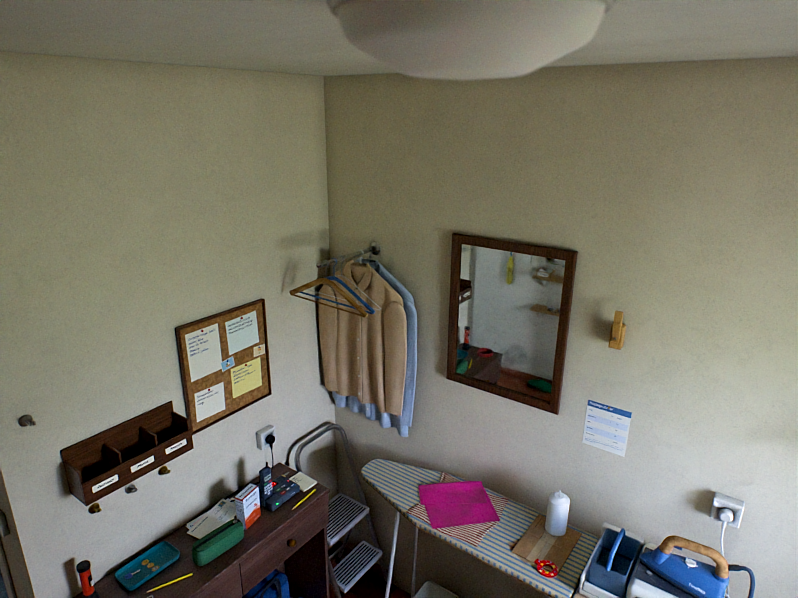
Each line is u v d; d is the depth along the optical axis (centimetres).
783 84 140.6
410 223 221.2
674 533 188.7
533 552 192.3
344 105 225.7
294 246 233.7
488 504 215.8
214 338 207.0
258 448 237.8
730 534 177.6
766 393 161.0
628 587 165.6
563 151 177.8
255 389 229.4
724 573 156.6
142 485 195.6
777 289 152.8
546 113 177.9
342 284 215.0
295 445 259.4
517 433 216.6
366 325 236.0
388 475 233.0
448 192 207.1
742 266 156.3
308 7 75.6
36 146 148.1
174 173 182.3
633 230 171.3
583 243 181.7
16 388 155.7
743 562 177.5
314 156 233.0
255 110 203.8
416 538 247.2
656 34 99.9
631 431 188.5
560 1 50.2
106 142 162.7
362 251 227.0
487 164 194.8
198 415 207.9
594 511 205.1
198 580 188.5
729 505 171.8
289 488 228.5
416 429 248.6
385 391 239.0
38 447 163.8
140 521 197.8
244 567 201.6
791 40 107.3
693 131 155.0
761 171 148.0
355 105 222.4
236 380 219.9
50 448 166.7
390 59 59.9
